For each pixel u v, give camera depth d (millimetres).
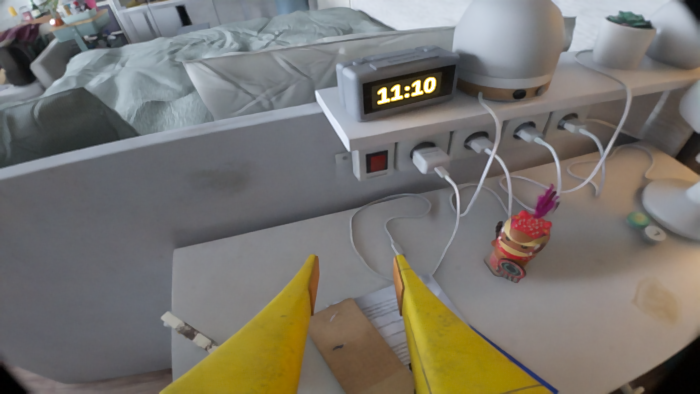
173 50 1681
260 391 91
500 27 321
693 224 455
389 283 459
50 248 489
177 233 539
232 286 473
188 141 416
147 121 908
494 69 350
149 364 954
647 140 690
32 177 390
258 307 445
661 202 498
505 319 404
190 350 402
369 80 325
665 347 341
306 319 137
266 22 1955
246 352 106
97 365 881
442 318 122
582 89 394
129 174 429
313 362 383
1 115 403
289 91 494
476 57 353
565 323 390
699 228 449
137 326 747
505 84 359
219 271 495
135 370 971
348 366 372
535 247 383
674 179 539
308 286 148
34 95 2219
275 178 503
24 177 386
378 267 481
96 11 2436
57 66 2262
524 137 510
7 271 501
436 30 497
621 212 518
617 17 399
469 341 109
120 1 2452
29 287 546
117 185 437
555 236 495
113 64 1657
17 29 2308
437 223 536
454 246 498
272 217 570
